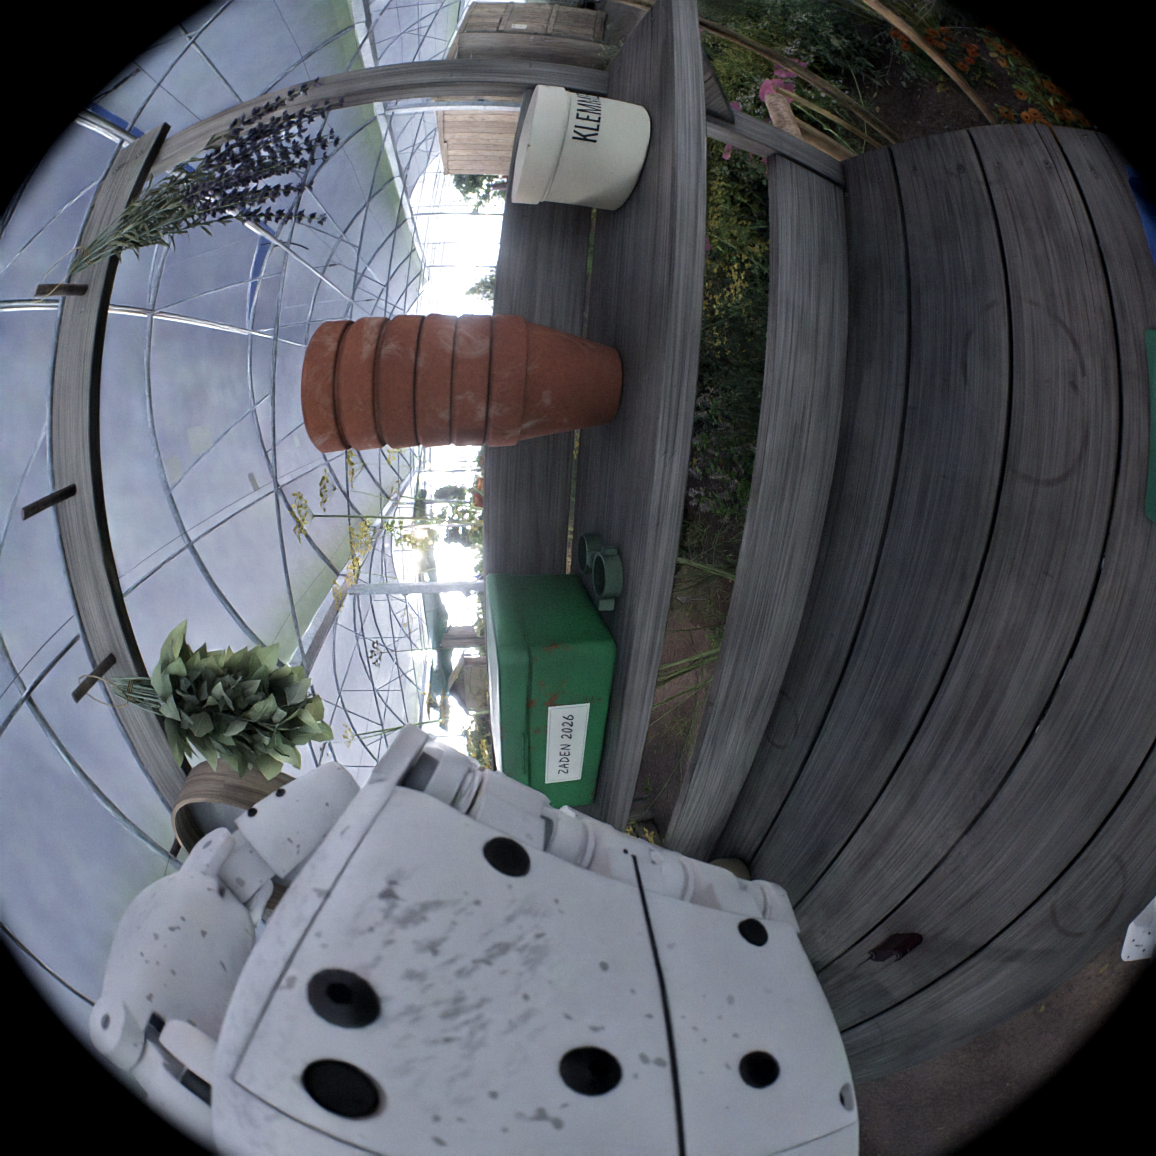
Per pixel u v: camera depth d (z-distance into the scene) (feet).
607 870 0.175
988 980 0.393
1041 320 0.473
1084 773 0.415
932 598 0.994
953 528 0.910
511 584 1.053
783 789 1.625
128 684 0.741
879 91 1.563
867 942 0.961
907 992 0.670
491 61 0.559
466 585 16.823
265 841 0.179
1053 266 0.351
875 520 1.204
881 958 0.781
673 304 0.580
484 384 0.673
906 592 1.092
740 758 1.811
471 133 12.248
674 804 8.431
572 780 0.998
